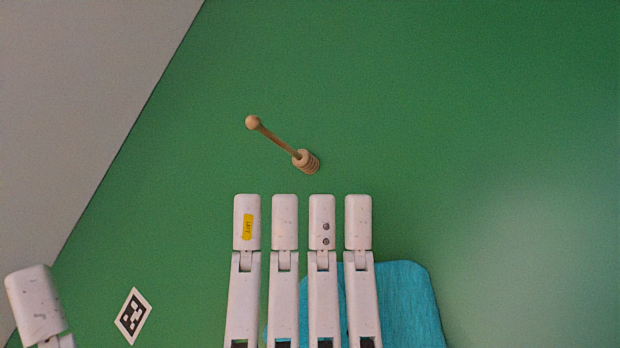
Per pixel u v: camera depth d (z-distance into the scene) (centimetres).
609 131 23.6
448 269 25.7
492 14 30.9
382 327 25.8
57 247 53.4
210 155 43.8
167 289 39.6
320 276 16.5
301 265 32.0
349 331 16.0
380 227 29.4
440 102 30.5
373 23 37.6
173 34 56.0
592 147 23.8
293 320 15.5
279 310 15.7
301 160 32.9
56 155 49.0
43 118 46.3
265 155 39.0
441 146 29.1
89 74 48.7
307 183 34.8
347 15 40.0
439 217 27.3
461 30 31.9
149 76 55.3
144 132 53.6
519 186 25.2
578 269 22.0
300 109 38.7
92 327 43.9
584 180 23.4
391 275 26.6
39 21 42.7
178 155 47.2
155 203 46.1
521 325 22.5
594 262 21.7
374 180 31.2
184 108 50.3
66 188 51.5
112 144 54.4
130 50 51.8
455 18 32.7
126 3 49.3
